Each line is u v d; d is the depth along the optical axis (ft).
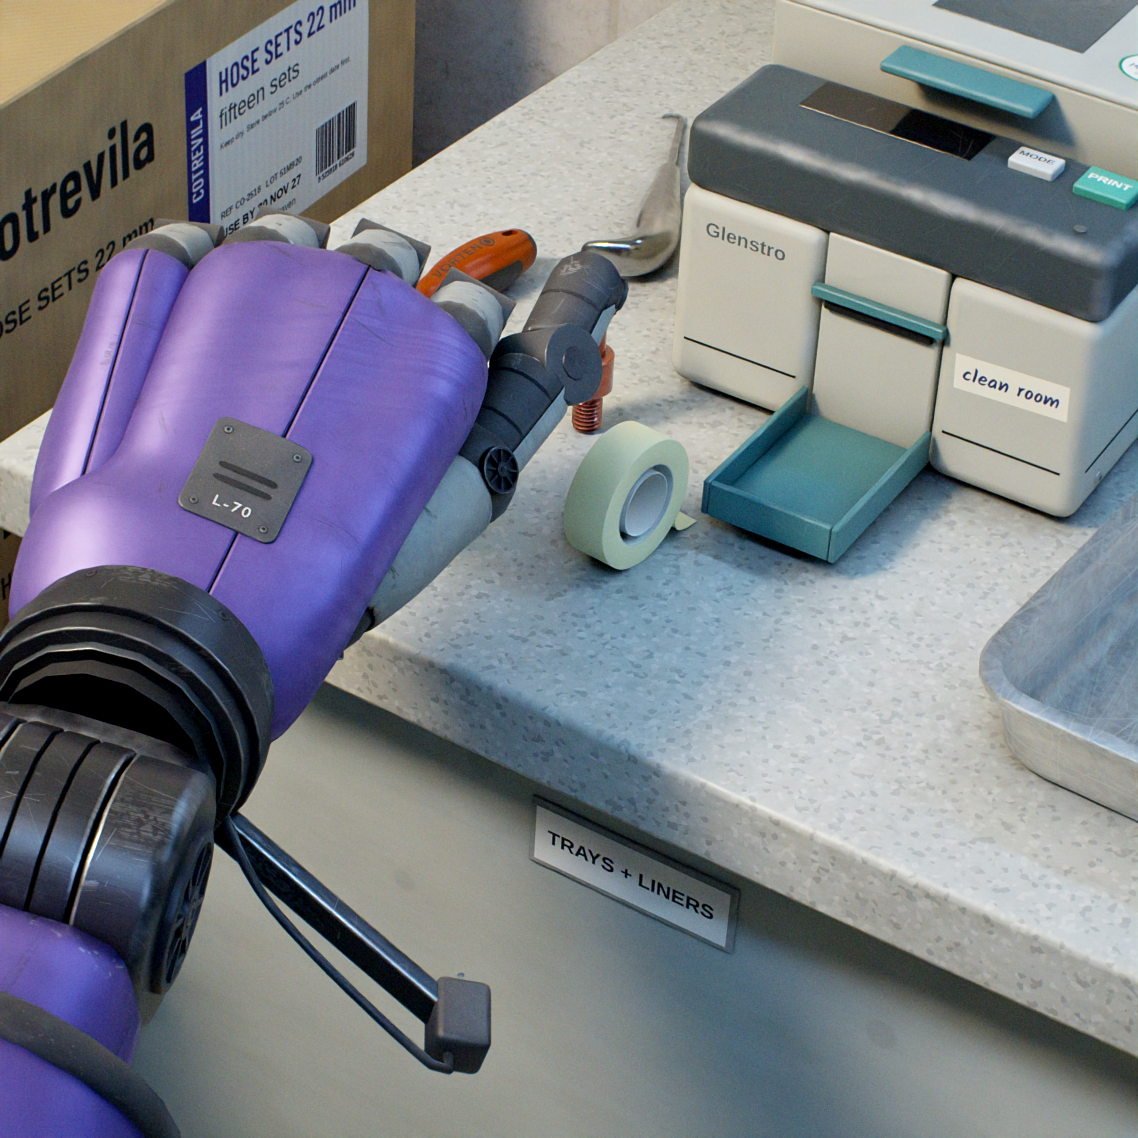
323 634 3.118
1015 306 3.826
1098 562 3.716
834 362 4.035
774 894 3.756
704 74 4.989
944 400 3.962
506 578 3.836
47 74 4.489
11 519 4.049
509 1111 4.300
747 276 4.031
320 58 5.199
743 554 3.900
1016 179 3.856
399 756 4.038
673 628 3.768
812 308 4.007
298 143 5.233
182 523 3.092
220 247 3.320
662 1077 4.063
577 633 3.751
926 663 3.733
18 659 2.950
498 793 3.960
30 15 4.654
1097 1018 3.360
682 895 3.845
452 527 3.307
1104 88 3.870
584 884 3.945
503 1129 4.330
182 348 3.219
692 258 4.066
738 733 3.609
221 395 3.190
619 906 3.935
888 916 3.470
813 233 3.944
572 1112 4.216
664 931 3.910
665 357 4.272
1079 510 4.015
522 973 4.121
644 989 3.991
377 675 3.772
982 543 3.944
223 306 3.245
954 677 3.713
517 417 3.448
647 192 4.551
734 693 3.670
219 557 3.081
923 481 4.053
